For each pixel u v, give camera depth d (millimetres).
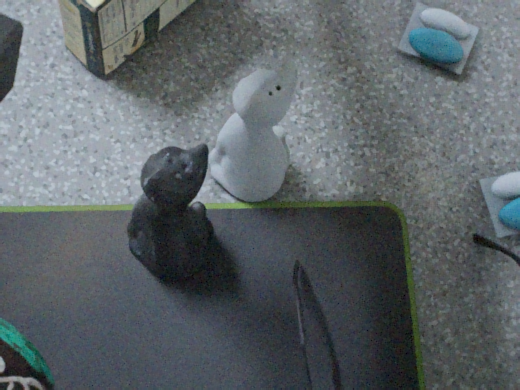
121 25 587
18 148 608
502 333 593
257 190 589
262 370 567
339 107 639
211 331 573
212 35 650
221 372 565
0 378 421
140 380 559
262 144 560
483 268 607
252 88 520
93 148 612
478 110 648
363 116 638
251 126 539
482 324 594
